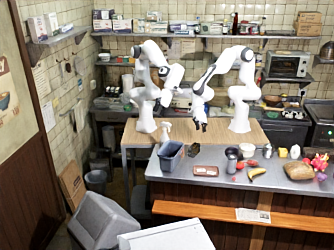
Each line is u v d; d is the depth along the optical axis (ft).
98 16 10.314
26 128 7.242
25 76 7.057
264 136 7.898
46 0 7.696
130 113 10.528
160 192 7.067
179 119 8.868
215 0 10.035
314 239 7.012
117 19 10.236
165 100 6.284
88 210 6.201
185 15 10.415
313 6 9.665
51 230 8.732
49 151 8.239
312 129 10.095
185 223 5.567
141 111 7.889
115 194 10.546
